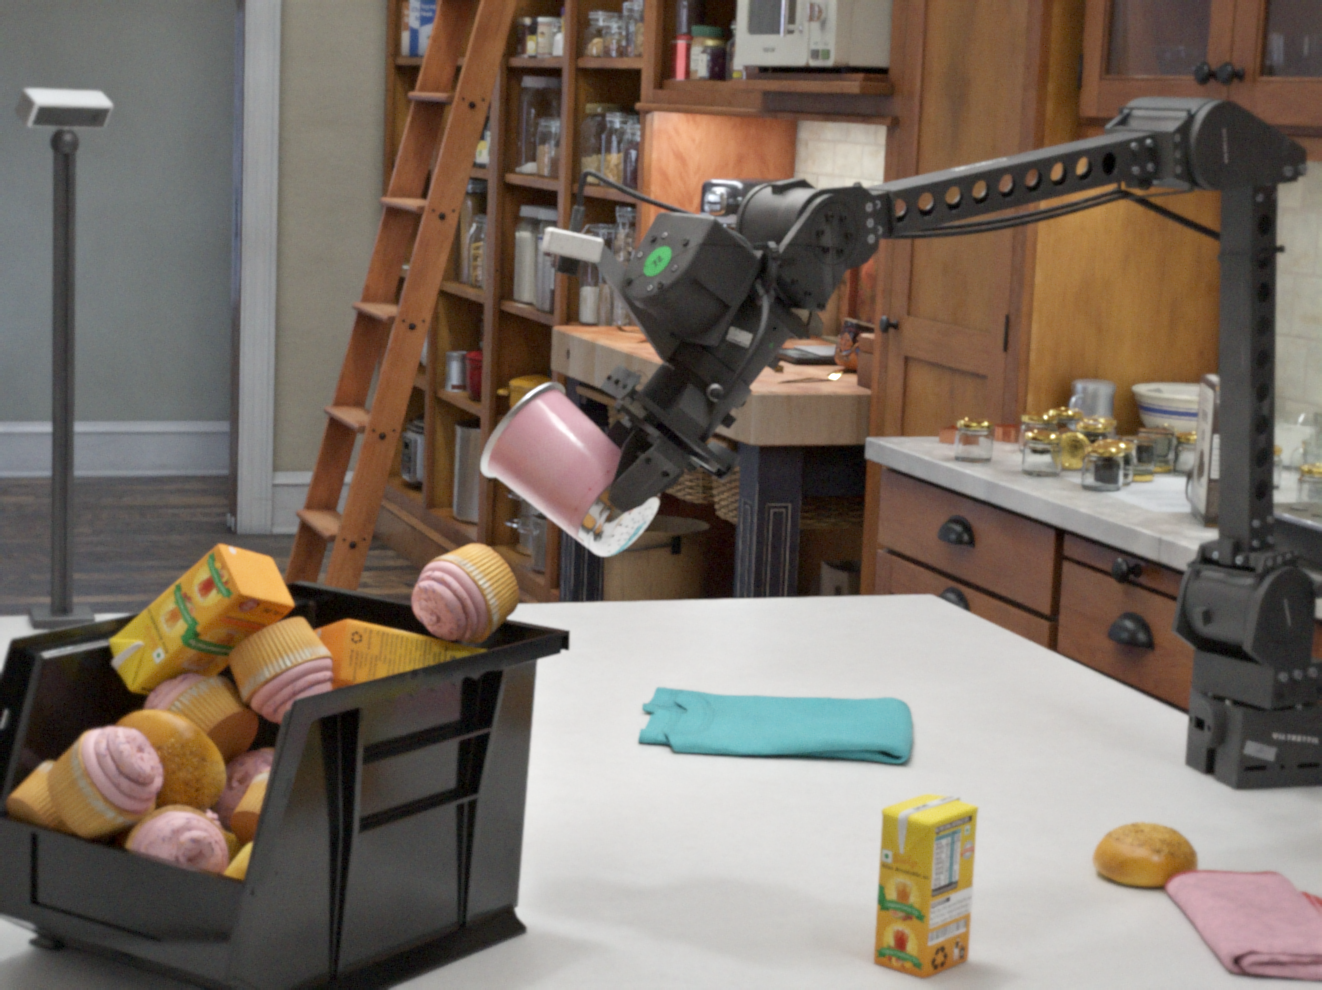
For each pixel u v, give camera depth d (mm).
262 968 1477
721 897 1763
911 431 4533
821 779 2081
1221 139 1946
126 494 8819
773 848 1884
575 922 1697
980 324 4278
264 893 1470
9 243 8962
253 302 8040
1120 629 3326
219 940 1443
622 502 1689
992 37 4225
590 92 6370
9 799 1546
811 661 2518
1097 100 3997
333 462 6582
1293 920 1707
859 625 2702
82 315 9087
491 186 6976
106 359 9140
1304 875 1875
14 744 1569
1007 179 4165
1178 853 1827
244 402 8087
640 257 1698
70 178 2472
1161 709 2379
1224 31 3657
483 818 1644
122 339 9148
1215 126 1939
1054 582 3548
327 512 6544
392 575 7568
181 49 9057
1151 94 3846
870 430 4677
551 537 6508
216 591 1576
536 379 6907
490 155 6981
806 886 1796
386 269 6549
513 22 6899
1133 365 4209
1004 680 2471
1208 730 2119
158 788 1505
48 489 8855
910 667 2510
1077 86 4044
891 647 2599
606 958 1629
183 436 9261
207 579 1582
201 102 9110
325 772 1503
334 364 8178
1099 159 1905
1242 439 2067
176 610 1590
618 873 1807
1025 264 4112
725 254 1677
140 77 9024
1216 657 2127
